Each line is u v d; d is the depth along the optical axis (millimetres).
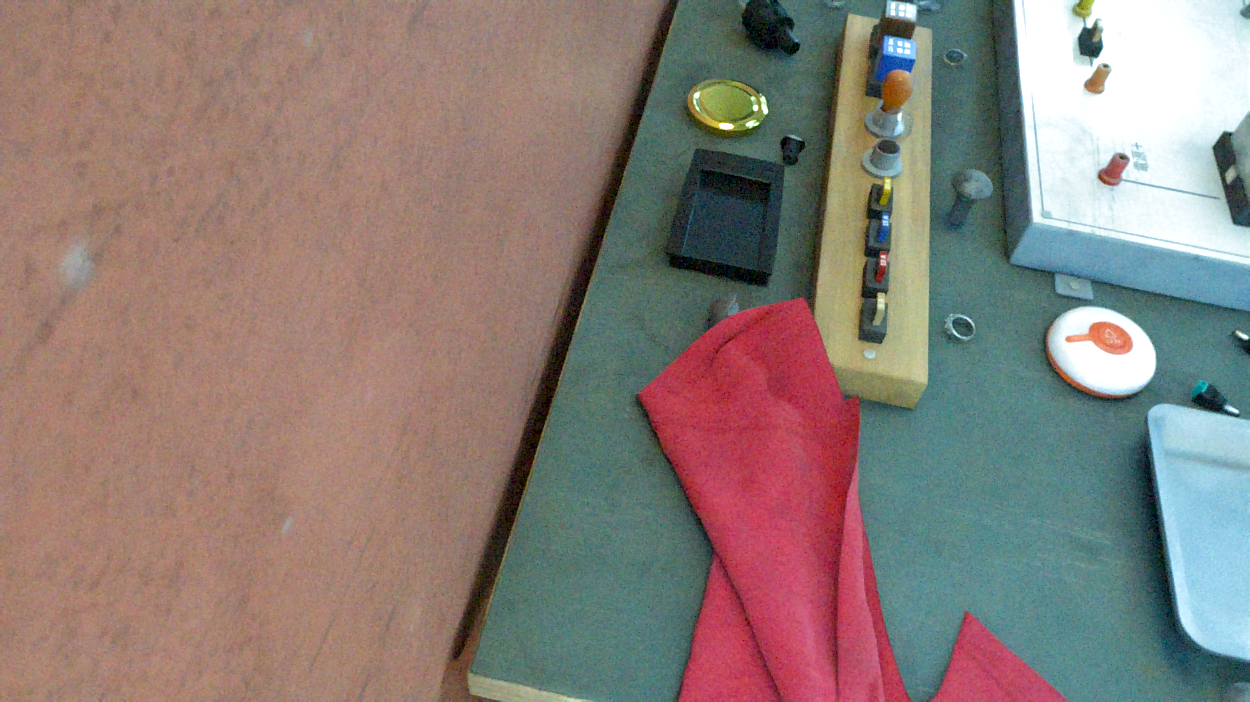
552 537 564
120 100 150
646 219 735
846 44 849
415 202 303
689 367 646
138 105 154
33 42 129
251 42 185
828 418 621
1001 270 734
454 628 520
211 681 227
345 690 339
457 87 322
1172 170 754
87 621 171
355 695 353
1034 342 691
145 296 167
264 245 208
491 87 364
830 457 608
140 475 178
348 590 318
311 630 290
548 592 543
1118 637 556
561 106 512
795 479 588
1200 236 709
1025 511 603
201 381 193
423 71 285
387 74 257
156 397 178
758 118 806
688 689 506
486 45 346
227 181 187
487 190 391
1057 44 850
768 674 520
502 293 462
